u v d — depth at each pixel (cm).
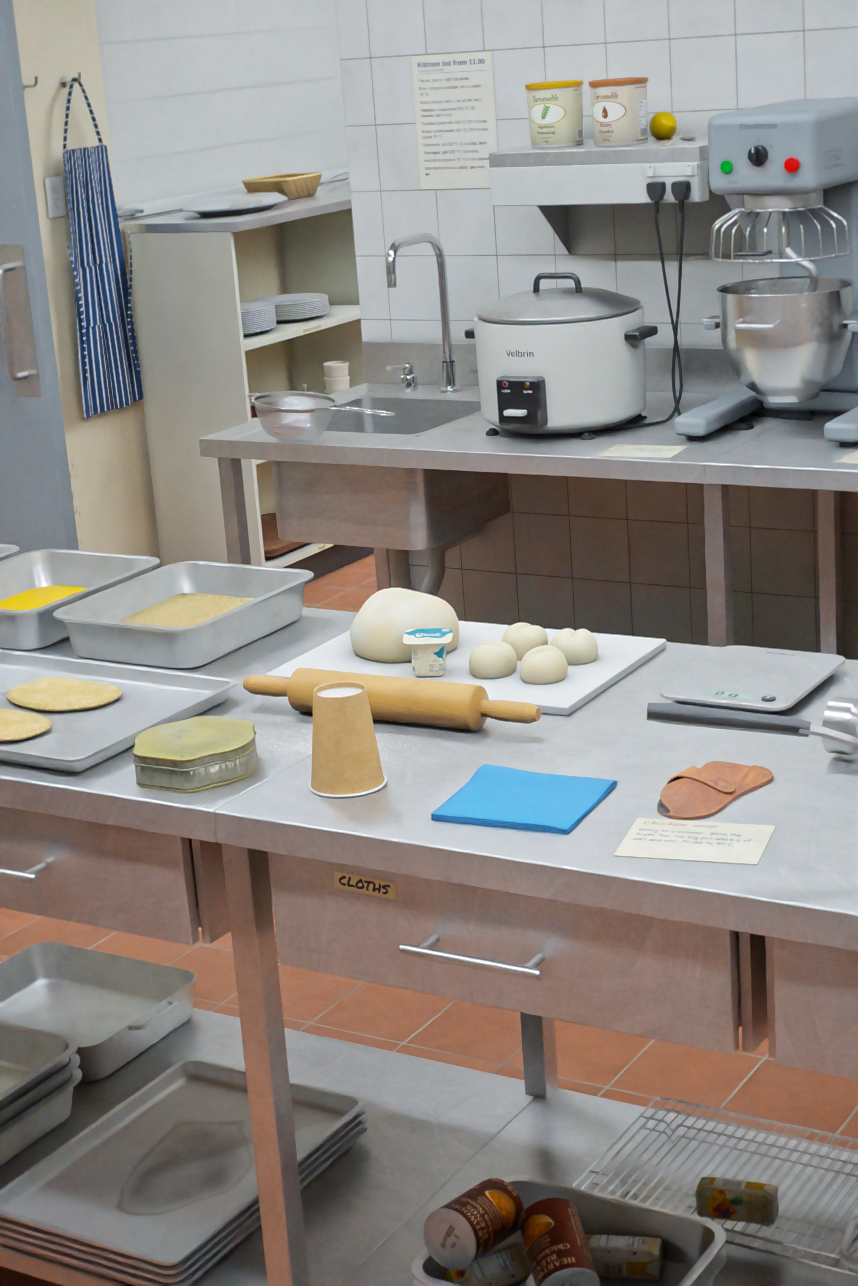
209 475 662.0
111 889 252.7
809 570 467.0
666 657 282.2
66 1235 275.7
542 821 226.5
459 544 500.1
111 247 644.0
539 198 442.3
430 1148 301.9
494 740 255.2
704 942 211.5
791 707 259.0
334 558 702.8
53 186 625.1
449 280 493.7
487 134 477.9
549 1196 273.3
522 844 222.9
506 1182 265.3
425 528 450.4
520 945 223.5
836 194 417.0
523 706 254.5
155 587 319.4
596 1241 263.8
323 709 238.9
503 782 238.8
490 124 476.9
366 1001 393.9
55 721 273.4
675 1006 215.5
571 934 219.7
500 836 225.5
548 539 499.3
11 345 496.5
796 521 465.3
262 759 254.6
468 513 463.8
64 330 636.1
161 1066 331.8
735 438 416.9
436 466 428.3
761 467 391.5
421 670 276.6
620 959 217.4
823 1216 278.1
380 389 501.4
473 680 274.6
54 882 257.4
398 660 283.8
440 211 489.9
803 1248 265.2
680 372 435.7
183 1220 280.7
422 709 259.3
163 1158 296.5
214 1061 332.1
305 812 236.5
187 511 670.6
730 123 395.5
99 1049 326.0
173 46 673.4
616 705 264.5
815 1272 266.1
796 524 465.5
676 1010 215.5
